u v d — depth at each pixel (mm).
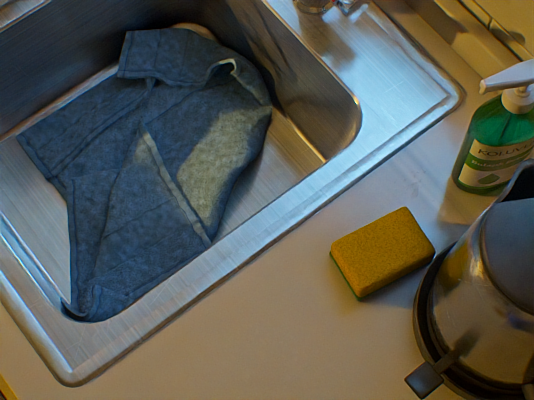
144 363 966
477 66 1082
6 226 1204
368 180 1043
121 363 967
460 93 1080
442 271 903
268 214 1025
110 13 1222
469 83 1088
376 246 977
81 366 963
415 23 1120
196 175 1198
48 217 1213
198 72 1280
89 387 957
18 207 1219
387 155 1050
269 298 992
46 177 1221
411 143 1059
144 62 1259
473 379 922
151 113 1244
